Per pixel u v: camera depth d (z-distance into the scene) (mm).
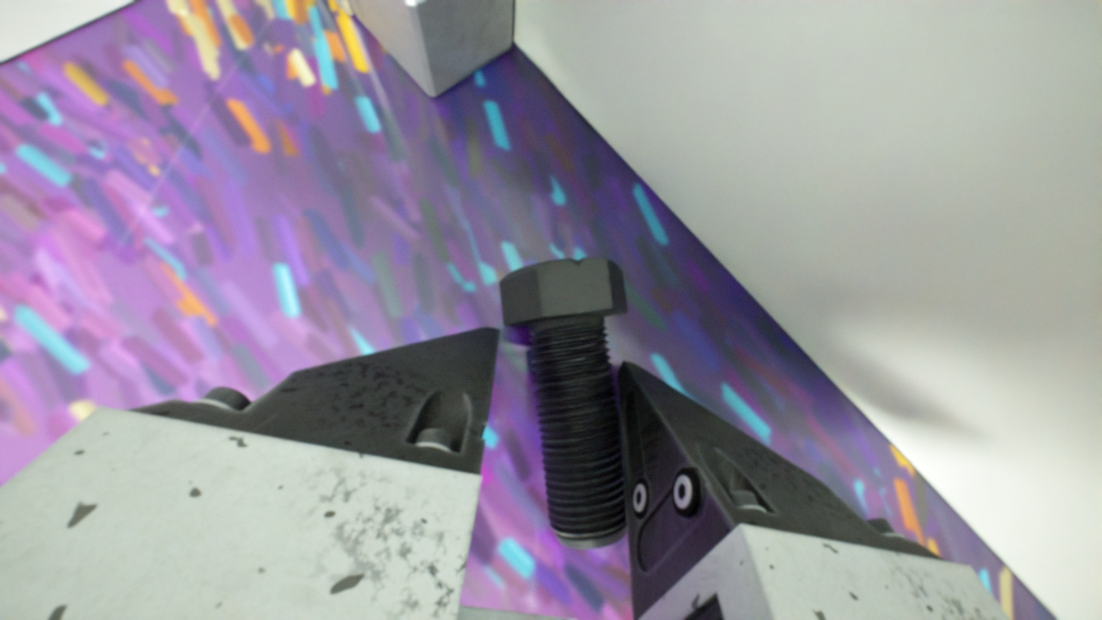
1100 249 66
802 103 85
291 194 124
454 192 132
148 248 115
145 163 120
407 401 66
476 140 137
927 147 74
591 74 128
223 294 116
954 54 63
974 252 80
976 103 65
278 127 128
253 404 54
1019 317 81
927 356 104
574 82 137
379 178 129
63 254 112
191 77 127
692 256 140
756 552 56
